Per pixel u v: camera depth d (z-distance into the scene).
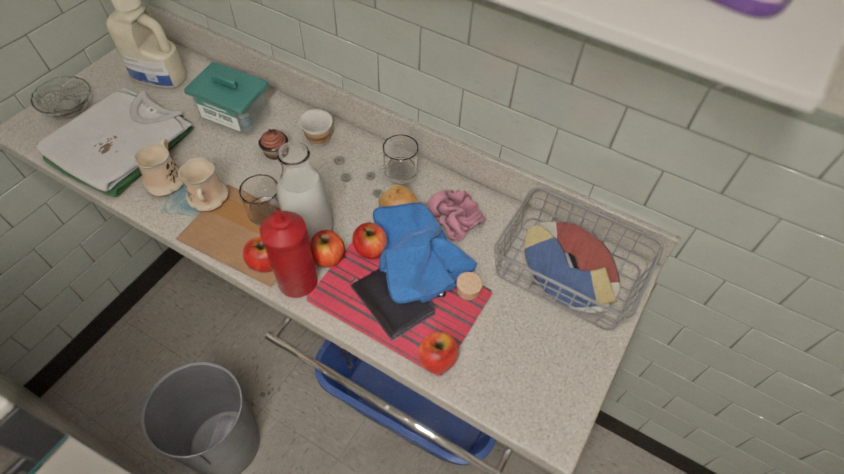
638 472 1.840
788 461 1.503
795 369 1.241
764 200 0.983
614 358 1.089
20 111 1.446
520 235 1.244
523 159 1.212
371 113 1.348
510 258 1.204
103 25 1.533
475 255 1.212
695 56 0.622
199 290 2.173
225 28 1.435
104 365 2.000
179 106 1.441
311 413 1.921
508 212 1.278
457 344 1.095
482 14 1.011
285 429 1.891
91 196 1.283
